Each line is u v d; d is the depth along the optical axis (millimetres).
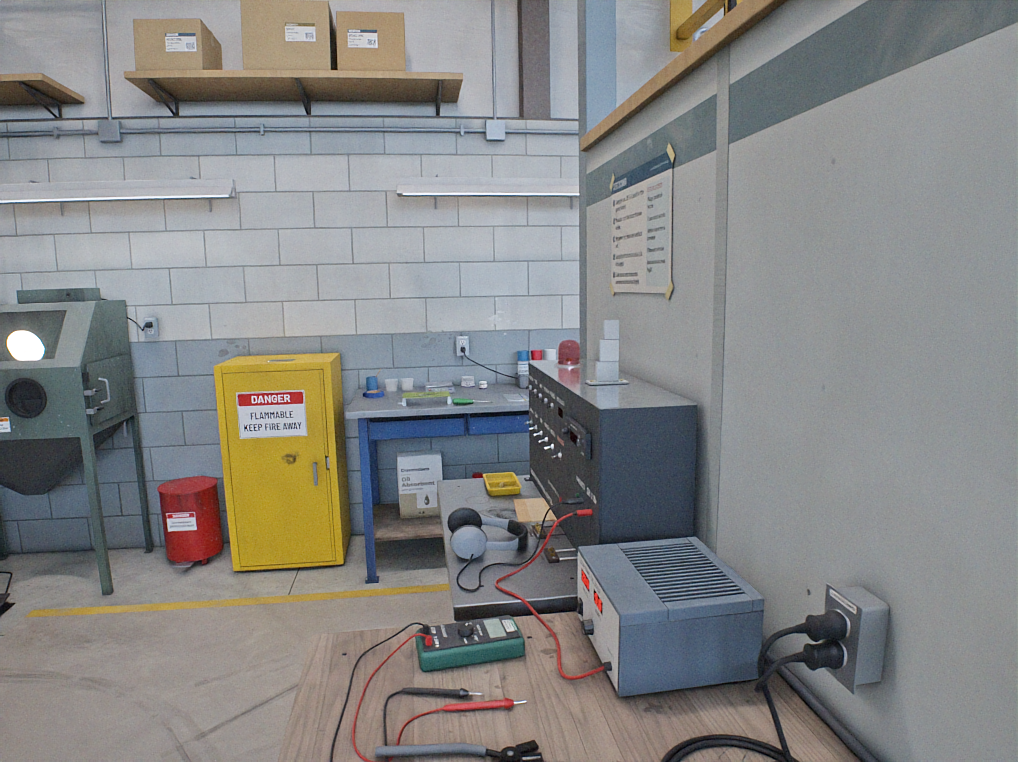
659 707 893
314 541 3390
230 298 3576
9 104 3354
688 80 1233
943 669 661
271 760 1998
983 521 610
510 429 3259
